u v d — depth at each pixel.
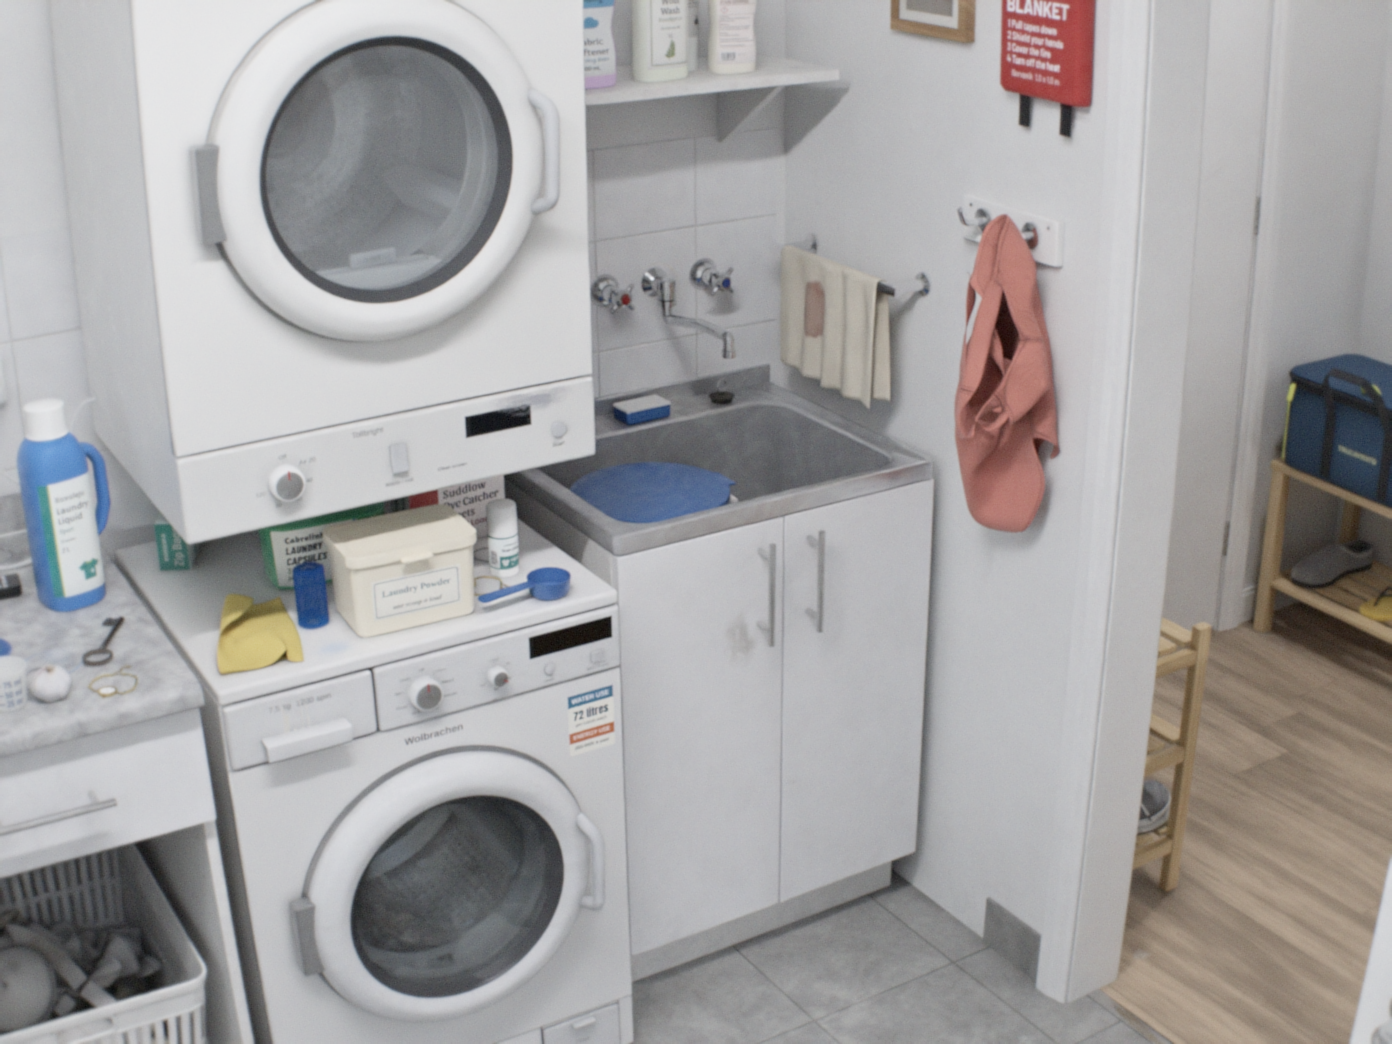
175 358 2.163
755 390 3.305
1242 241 3.940
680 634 2.786
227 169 2.079
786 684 2.939
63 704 2.140
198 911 2.491
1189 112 2.460
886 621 3.015
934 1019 2.965
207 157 2.072
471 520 2.731
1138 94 2.412
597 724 2.633
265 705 2.321
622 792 2.702
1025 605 2.889
